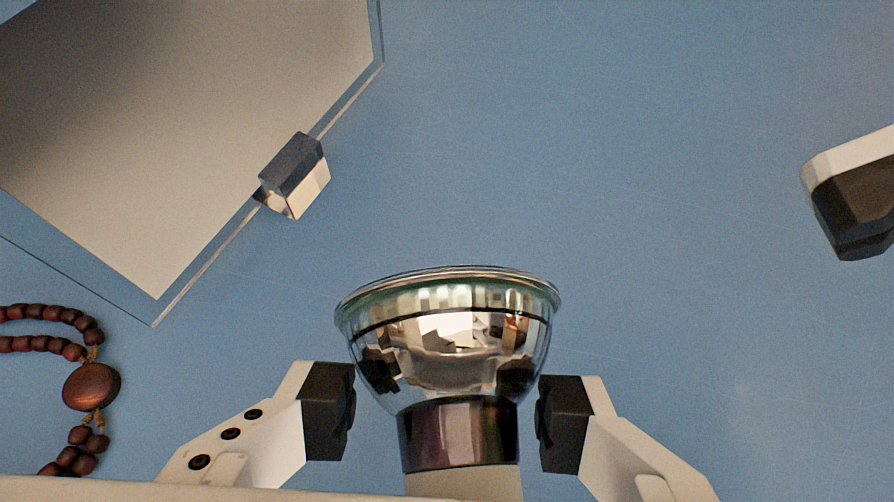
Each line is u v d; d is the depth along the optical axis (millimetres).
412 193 232
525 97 265
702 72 282
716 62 286
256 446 95
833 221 78
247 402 185
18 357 188
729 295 217
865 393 200
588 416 104
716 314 212
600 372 198
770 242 231
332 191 231
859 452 189
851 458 188
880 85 285
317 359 194
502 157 245
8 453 173
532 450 183
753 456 186
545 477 179
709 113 267
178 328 196
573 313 209
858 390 200
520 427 186
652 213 235
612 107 265
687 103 270
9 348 184
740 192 243
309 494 72
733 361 203
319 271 211
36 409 180
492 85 268
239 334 197
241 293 205
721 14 307
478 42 283
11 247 209
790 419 193
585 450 106
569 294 213
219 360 192
